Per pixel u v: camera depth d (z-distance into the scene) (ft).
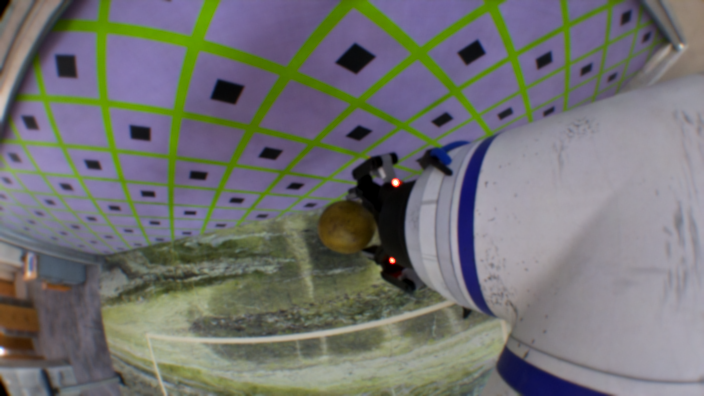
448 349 1.547
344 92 0.767
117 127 0.493
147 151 0.683
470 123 1.143
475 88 0.859
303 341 1.591
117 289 1.623
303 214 1.935
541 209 0.174
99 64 0.264
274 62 0.565
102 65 0.274
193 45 0.405
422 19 0.516
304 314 1.666
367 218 0.897
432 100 0.905
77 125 0.354
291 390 1.434
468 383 1.422
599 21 0.395
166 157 0.771
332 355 1.555
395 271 0.823
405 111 0.951
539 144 0.196
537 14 0.460
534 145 0.202
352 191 0.909
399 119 1.001
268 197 1.487
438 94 0.872
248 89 0.629
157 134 0.632
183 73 0.469
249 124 0.787
